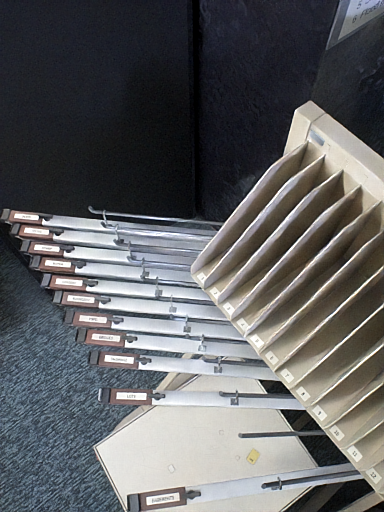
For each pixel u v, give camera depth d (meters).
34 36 0.975
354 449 0.699
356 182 0.698
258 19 1.061
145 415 1.145
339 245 0.729
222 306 0.813
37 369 1.870
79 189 1.461
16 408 1.799
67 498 1.650
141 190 1.709
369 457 0.694
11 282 2.056
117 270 0.957
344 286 0.827
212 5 1.173
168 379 1.560
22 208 1.350
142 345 0.881
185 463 1.092
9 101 1.052
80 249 0.982
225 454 1.100
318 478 0.717
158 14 1.151
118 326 0.900
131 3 1.074
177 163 1.736
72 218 1.020
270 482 0.718
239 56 1.205
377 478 0.680
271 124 1.265
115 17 1.074
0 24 0.909
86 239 0.994
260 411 1.145
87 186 1.476
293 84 1.092
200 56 1.365
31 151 1.209
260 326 0.794
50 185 1.356
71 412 1.789
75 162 1.354
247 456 1.097
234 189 1.714
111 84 1.220
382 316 0.799
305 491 1.060
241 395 0.778
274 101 1.193
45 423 1.771
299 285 0.762
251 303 0.807
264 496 1.057
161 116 1.461
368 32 1.026
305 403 0.733
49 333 1.941
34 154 1.224
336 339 0.781
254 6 1.047
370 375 0.752
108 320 0.891
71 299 0.926
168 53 1.275
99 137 1.342
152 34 1.186
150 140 1.517
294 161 0.759
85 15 1.018
